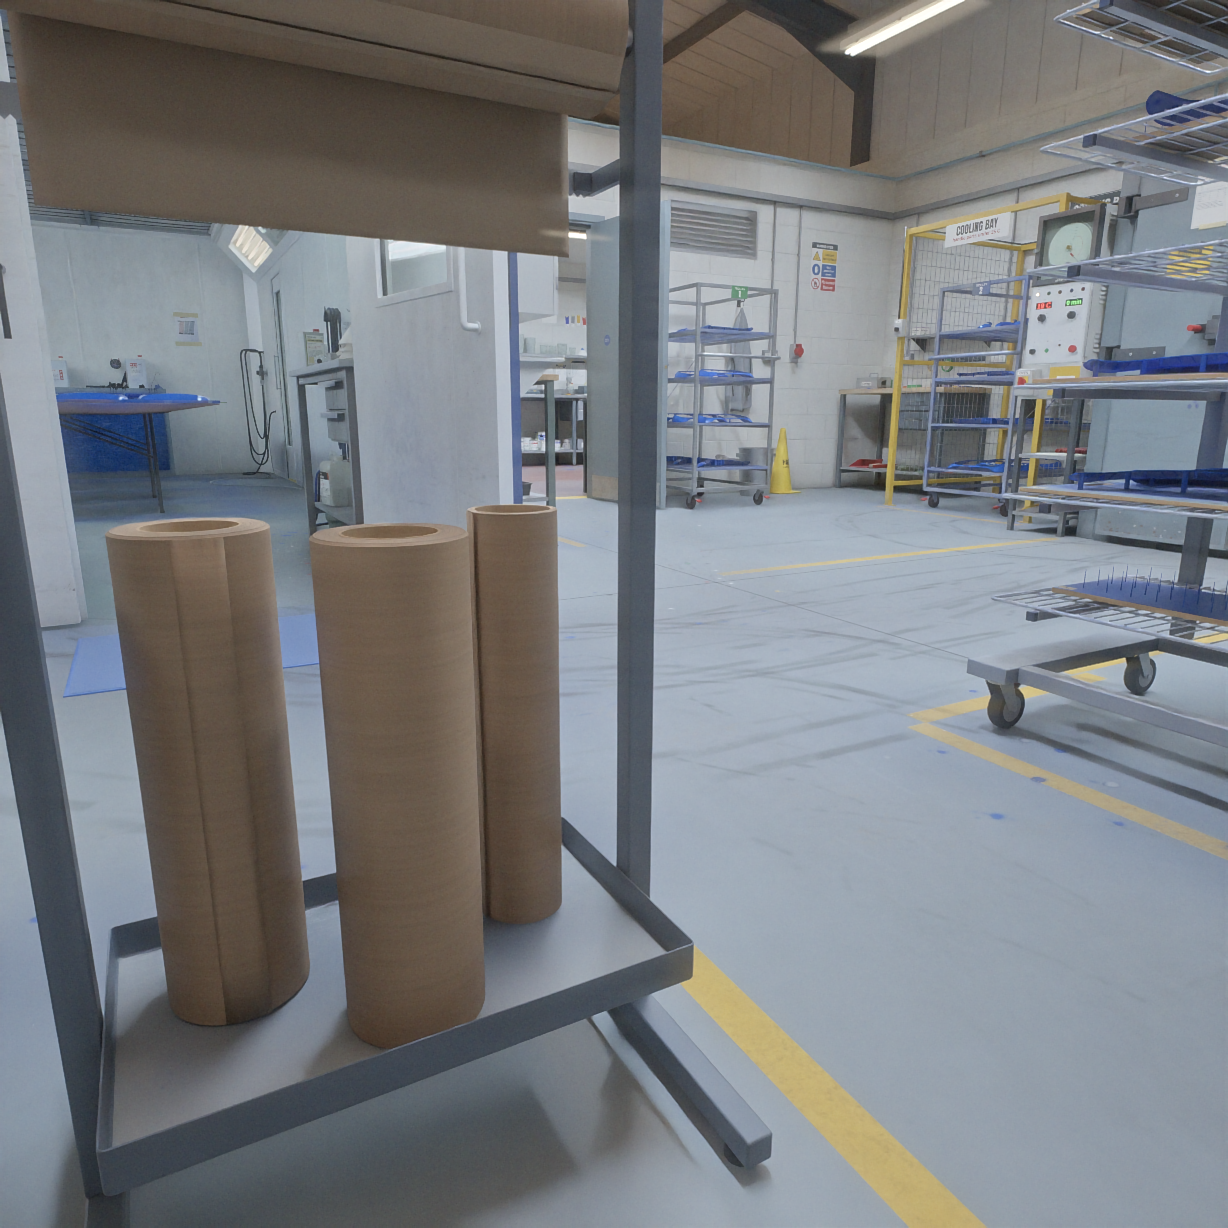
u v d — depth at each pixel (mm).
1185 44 1713
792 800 1560
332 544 629
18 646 613
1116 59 6026
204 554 660
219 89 661
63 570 2721
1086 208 4515
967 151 7015
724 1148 812
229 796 707
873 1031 979
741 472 7159
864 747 1808
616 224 6093
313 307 6530
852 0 7645
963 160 7011
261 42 609
